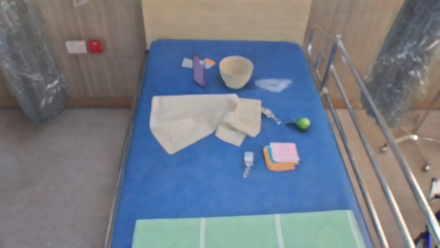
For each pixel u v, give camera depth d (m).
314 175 1.313
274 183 1.275
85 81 2.414
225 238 1.097
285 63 1.845
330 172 1.328
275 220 1.151
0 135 2.341
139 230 1.105
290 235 1.113
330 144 1.438
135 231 1.104
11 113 2.505
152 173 1.288
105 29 2.128
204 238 1.094
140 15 2.072
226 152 1.373
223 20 1.986
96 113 2.546
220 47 1.928
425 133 2.545
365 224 1.176
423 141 2.482
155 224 1.120
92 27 2.114
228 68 1.710
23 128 2.400
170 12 1.936
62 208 1.958
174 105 1.565
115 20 2.088
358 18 2.139
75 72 2.354
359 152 2.379
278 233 1.117
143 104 1.567
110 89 2.477
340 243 1.097
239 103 1.589
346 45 2.283
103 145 2.323
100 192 2.053
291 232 1.121
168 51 1.885
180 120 1.469
